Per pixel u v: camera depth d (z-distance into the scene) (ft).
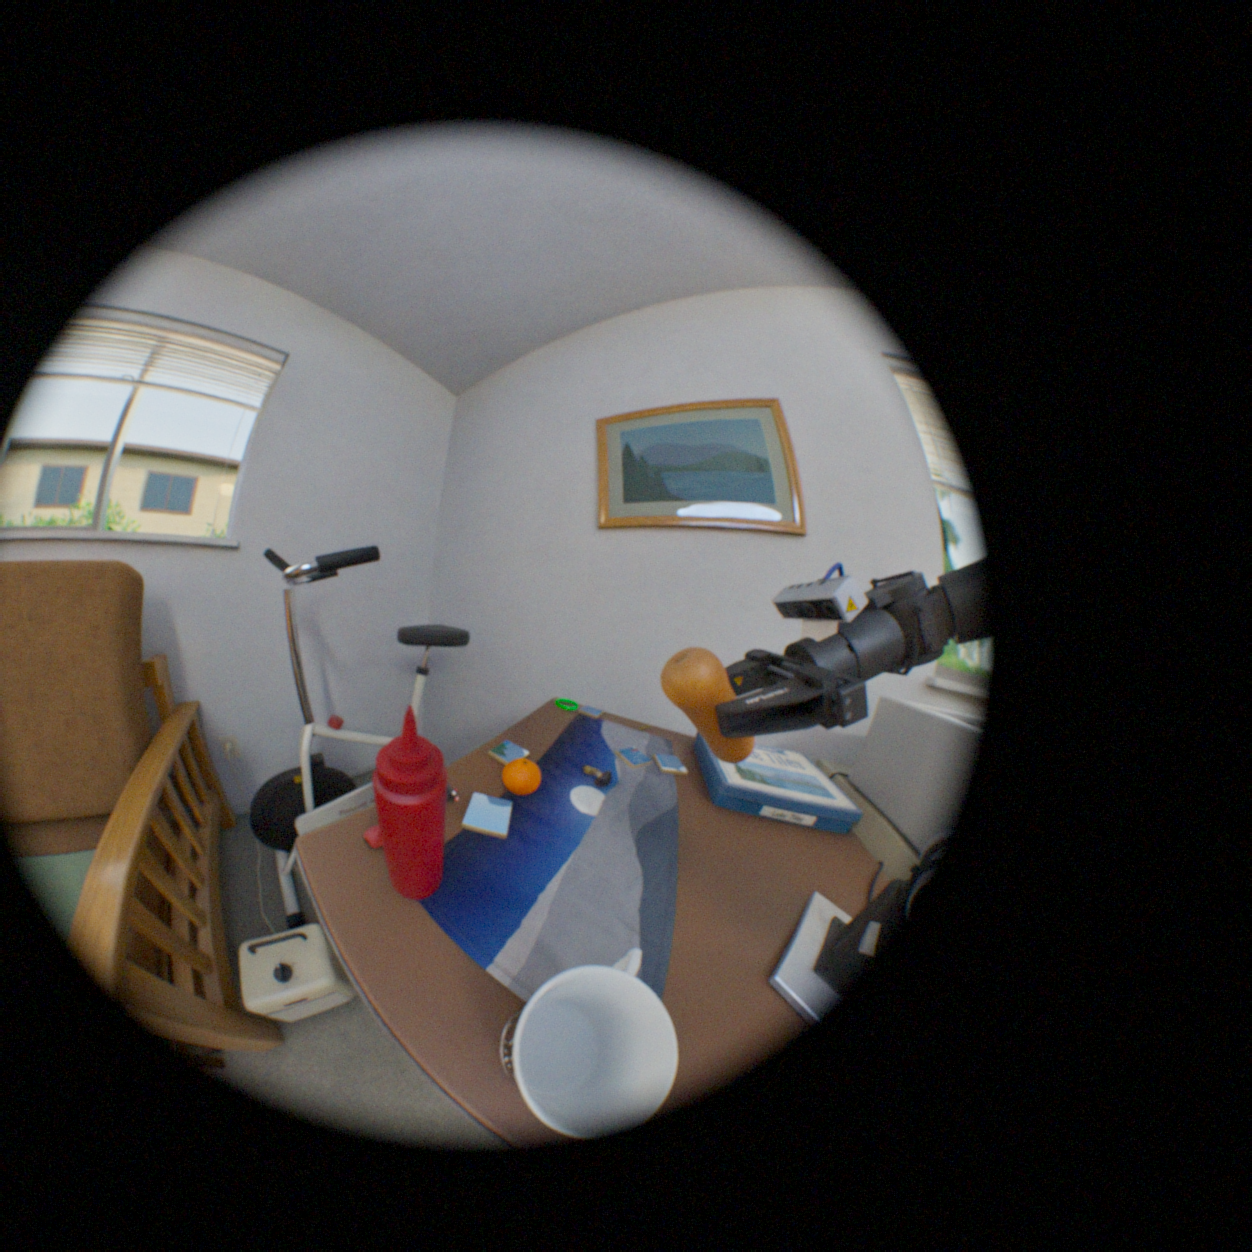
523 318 1.694
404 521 3.429
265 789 1.378
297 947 0.547
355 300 1.257
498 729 3.126
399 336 2.023
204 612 1.604
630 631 1.974
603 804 0.871
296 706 2.572
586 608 2.273
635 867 0.521
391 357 2.322
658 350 1.200
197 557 1.451
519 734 1.554
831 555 0.648
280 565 1.287
